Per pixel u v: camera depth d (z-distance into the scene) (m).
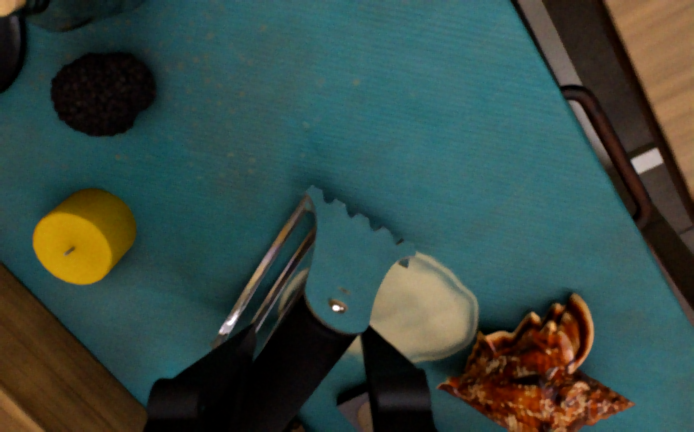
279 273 0.378
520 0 0.887
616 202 0.330
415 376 0.222
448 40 0.304
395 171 0.338
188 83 0.331
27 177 0.371
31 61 0.338
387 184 0.342
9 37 0.325
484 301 0.367
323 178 0.346
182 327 0.407
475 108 0.317
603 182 0.325
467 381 0.366
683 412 0.384
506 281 0.359
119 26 0.322
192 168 0.354
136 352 0.422
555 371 0.344
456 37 0.303
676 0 0.316
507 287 0.361
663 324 0.358
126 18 0.320
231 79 0.327
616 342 0.368
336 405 0.419
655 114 0.343
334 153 0.338
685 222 1.145
